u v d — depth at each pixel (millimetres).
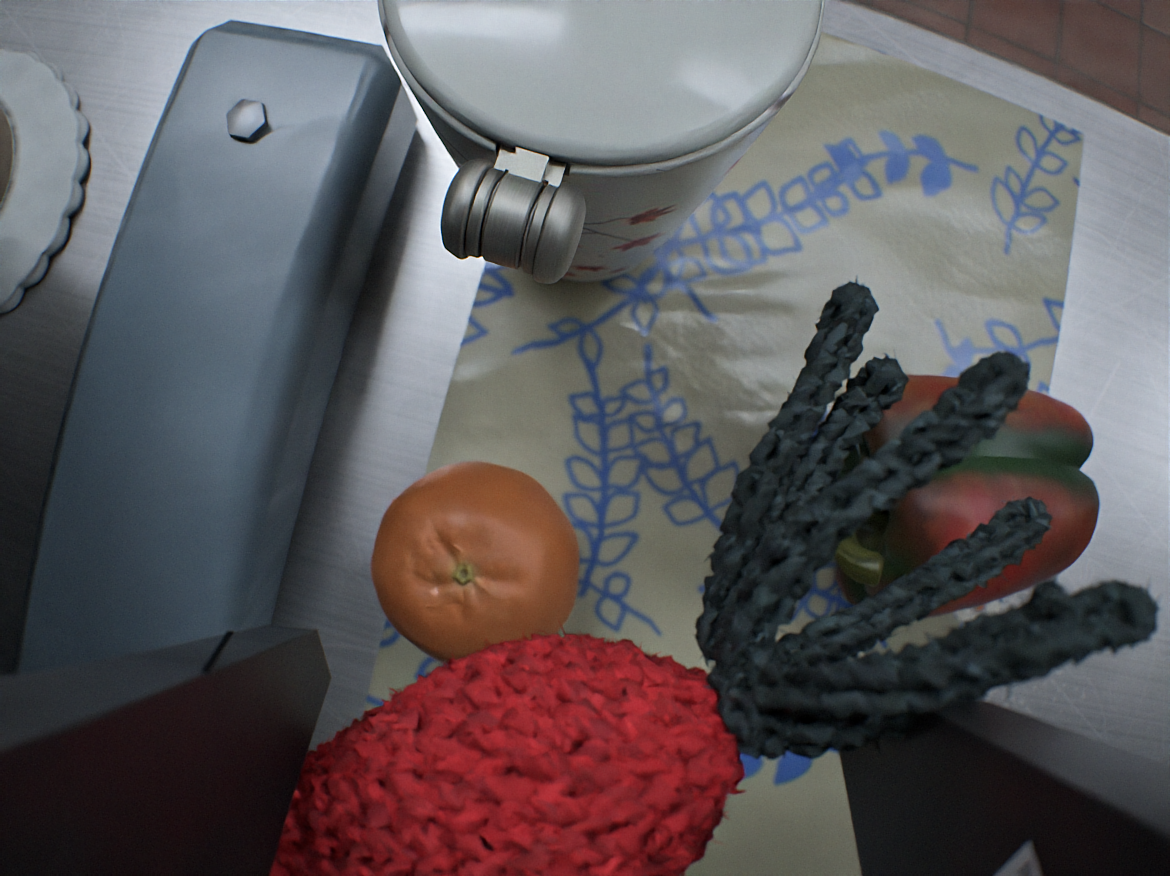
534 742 72
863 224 274
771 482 85
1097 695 272
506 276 267
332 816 76
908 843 69
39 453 257
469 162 130
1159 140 285
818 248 273
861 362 271
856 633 81
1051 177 280
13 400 257
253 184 215
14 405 257
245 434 214
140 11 266
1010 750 54
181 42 266
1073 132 281
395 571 213
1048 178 280
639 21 129
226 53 217
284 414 222
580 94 129
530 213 129
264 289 214
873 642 84
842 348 91
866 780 82
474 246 131
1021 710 270
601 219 165
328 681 95
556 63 129
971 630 62
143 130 264
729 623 79
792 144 275
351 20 270
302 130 217
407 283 266
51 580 207
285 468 228
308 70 218
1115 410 277
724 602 86
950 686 60
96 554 208
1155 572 275
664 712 77
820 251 273
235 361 213
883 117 277
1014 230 277
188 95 216
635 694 76
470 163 129
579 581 263
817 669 67
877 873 75
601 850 69
